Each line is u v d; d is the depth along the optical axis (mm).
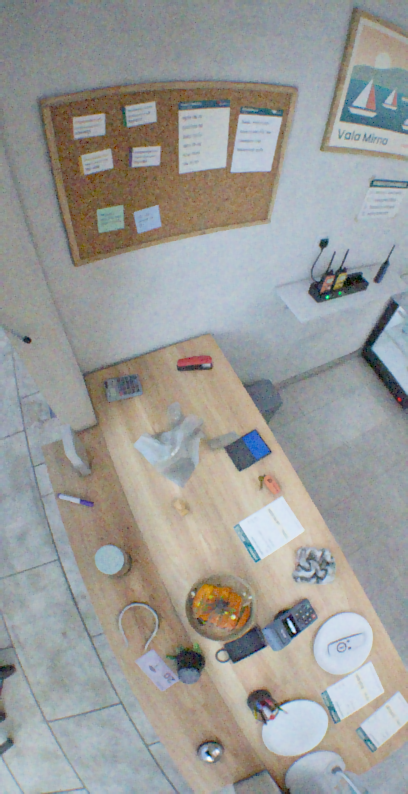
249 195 974
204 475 1160
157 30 457
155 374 1369
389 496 2049
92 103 554
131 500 1094
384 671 796
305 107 757
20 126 526
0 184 442
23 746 1043
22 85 449
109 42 447
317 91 716
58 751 1071
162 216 914
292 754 634
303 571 966
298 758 635
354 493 2056
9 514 1825
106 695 1324
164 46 498
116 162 711
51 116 535
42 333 770
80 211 781
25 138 556
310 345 2123
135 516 1067
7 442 2078
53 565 1699
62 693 1292
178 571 981
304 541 1052
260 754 650
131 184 783
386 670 797
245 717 727
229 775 603
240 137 780
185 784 1033
